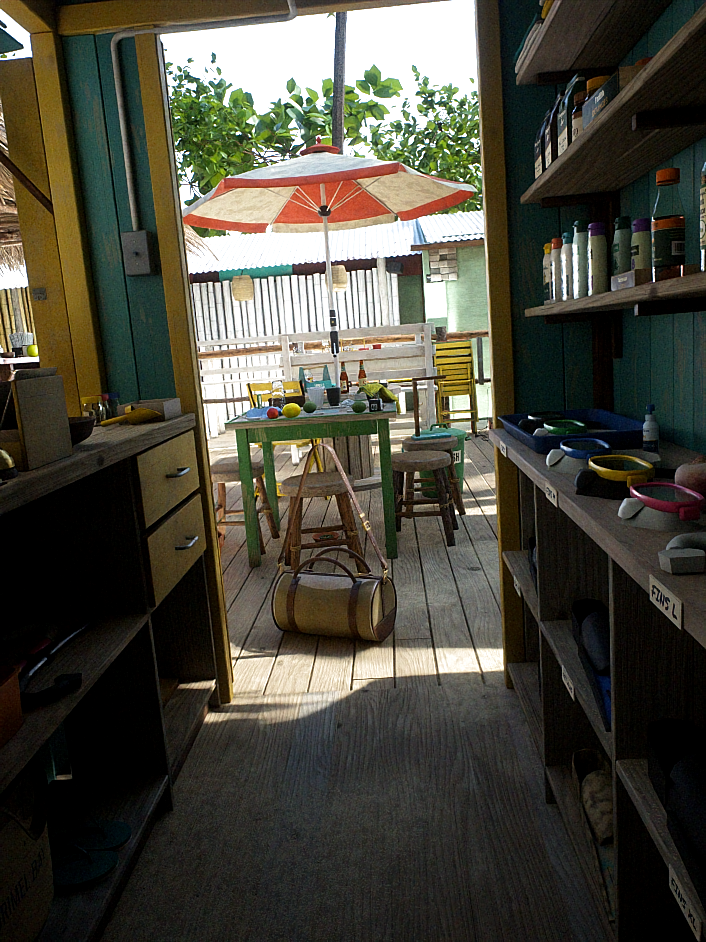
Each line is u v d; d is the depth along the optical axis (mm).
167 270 2114
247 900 1496
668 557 813
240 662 2638
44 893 1306
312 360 6756
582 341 2116
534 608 1722
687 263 1529
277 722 2196
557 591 1634
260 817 1758
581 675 1376
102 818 1638
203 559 2242
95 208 2113
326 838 1665
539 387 2145
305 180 4571
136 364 2196
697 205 1463
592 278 1547
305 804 1794
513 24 1982
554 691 1675
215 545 2277
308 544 3449
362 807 1765
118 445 1557
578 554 1617
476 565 3525
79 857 1459
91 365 2151
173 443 1962
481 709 2179
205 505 2229
